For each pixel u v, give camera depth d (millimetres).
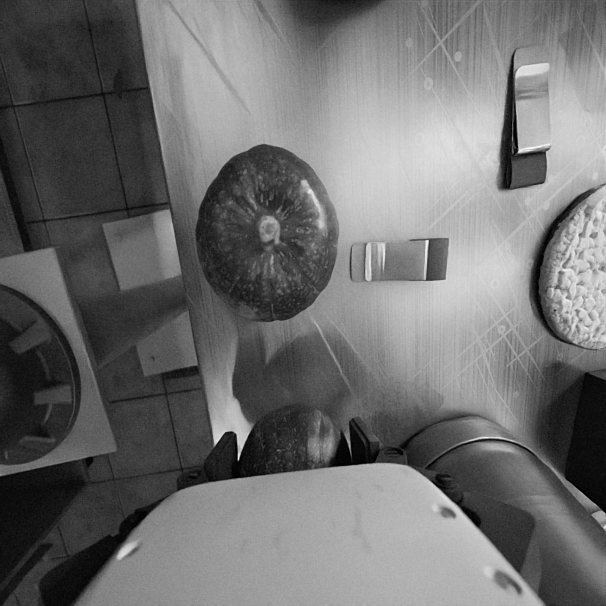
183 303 764
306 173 108
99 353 428
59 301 309
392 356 170
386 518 61
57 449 346
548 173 152
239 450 179
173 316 714
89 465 1023
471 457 147
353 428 147
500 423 183
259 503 71
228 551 54
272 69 137
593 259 152
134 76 801
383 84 140
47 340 306
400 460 107
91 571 78
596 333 162
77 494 907
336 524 59
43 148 828
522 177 147
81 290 916
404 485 76
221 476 122
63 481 946
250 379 169
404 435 182
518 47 139
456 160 149
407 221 154
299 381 171
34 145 825
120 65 794
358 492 72
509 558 69
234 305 117
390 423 180
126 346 510
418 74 140
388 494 71
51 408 324
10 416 277
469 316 167
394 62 138
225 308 160
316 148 145
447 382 175
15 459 335
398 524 59
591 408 174
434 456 158
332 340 166
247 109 140
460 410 180
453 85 142
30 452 334
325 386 172
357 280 158
